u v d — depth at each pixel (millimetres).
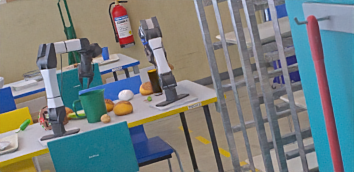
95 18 7930
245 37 2952
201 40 8321
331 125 1834
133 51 8121
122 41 7921
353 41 1738
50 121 4125
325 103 1820
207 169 5605
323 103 1823
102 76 8077
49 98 4086
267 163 2786
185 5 8187
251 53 2706
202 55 8359
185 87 4670
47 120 4358
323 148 2080
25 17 7719
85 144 3764
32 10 7725
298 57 2049
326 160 2086
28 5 7704
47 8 7765
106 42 8016
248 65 2685
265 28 3049
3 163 3955
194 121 7032
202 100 4231
